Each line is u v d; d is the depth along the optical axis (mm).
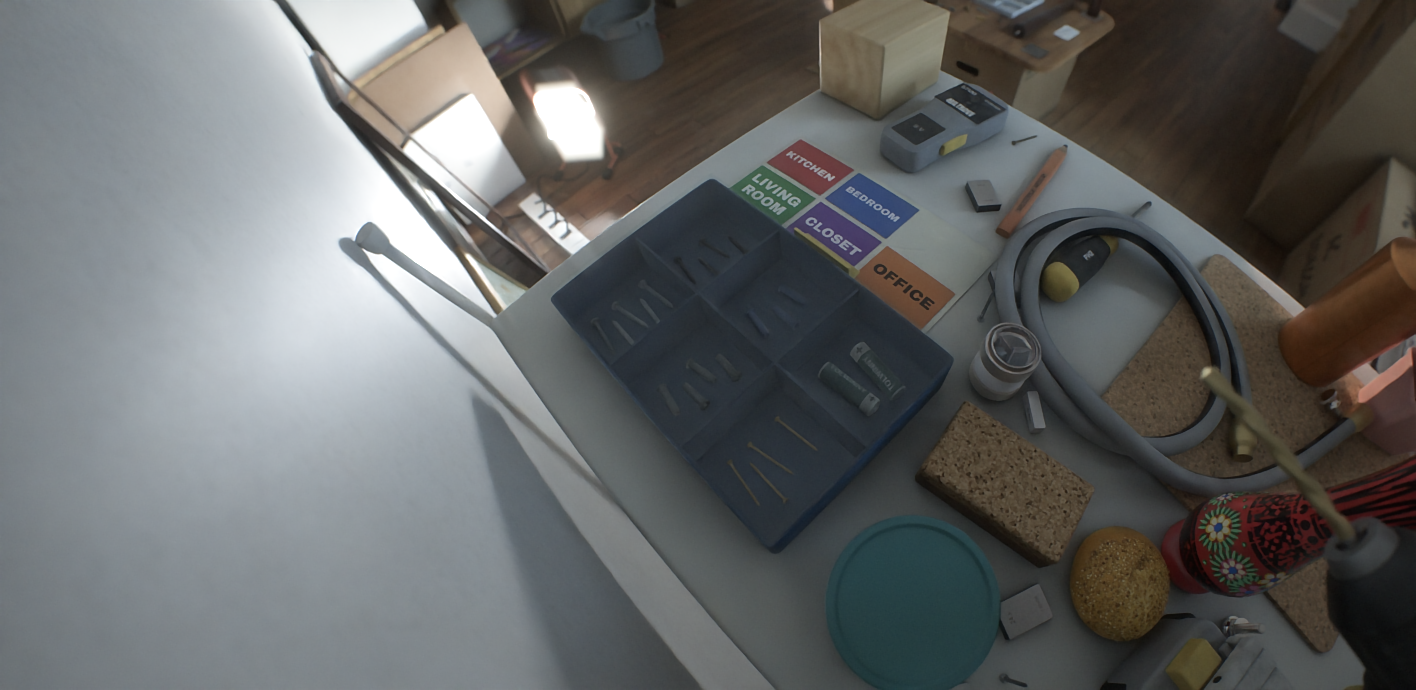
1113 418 310
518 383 578
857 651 241
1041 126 485
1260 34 1898
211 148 164
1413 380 265
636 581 375
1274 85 1688
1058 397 333
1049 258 379
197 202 132
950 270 408
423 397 249
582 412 379
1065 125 1550
